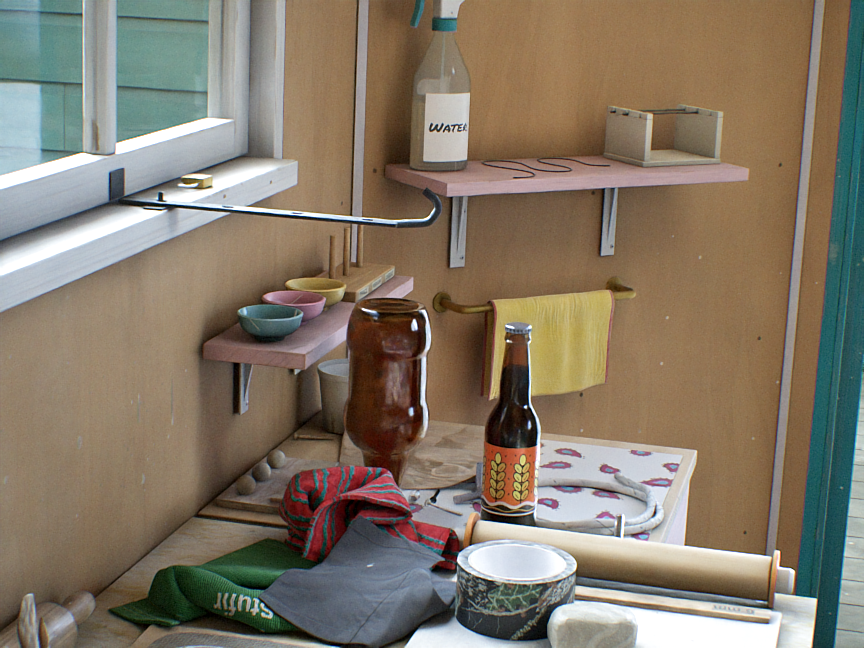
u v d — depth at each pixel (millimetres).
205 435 1933
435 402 2521
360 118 2355
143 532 1788
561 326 2517
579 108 2535
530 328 1842
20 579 1529
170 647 1539
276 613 1614
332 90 2253
